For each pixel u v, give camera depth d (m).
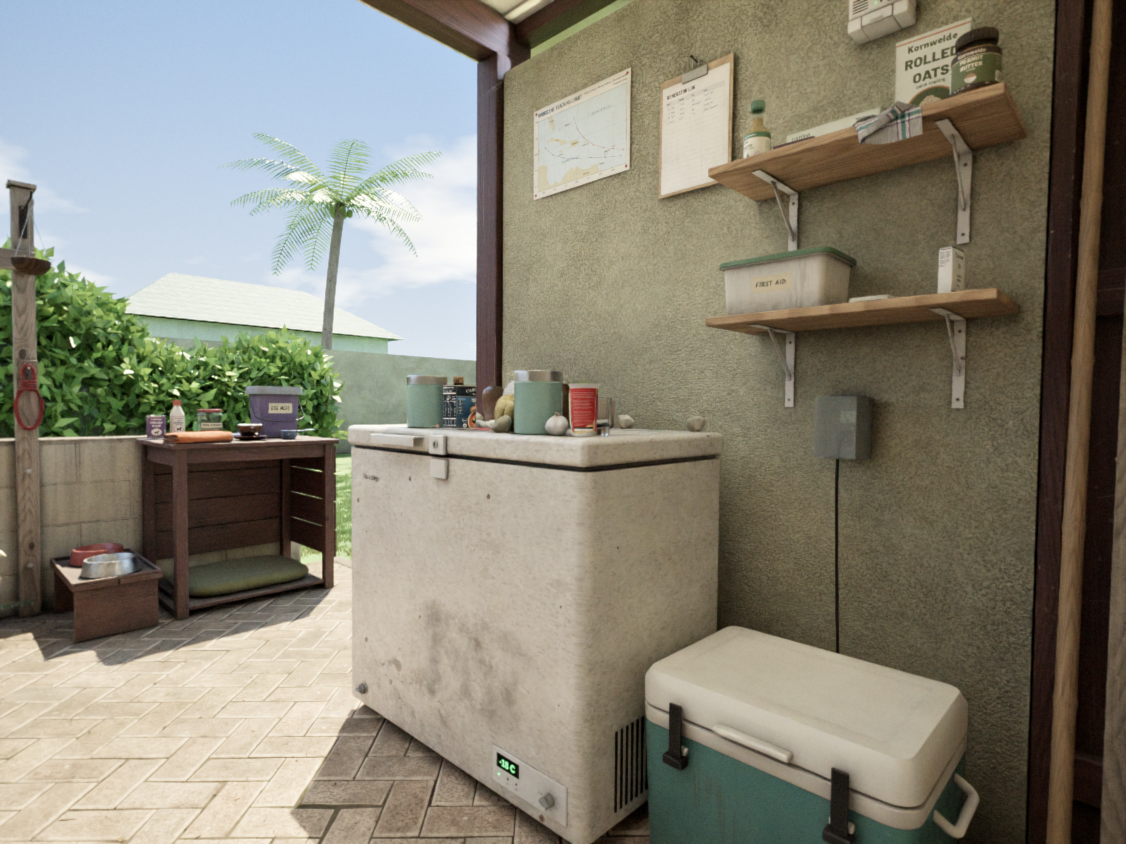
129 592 2.467
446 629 1.516
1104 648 1.212
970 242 1.278
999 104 1.076
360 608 1.811
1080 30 1.152
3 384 6.915
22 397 2.601
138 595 2.489
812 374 1.507
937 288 1.321
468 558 1.450
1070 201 1.165
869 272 1.413
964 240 1.279
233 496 3.249
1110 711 1.007
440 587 1.531
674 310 1.777
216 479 3.186
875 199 1.403
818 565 1.507
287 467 3.412
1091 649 1.226
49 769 1.548
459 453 1.465
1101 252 1.204
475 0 2.191
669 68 1.772
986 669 1.274
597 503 1.219
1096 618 1.219
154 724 1.765
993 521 1.259
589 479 1.206
